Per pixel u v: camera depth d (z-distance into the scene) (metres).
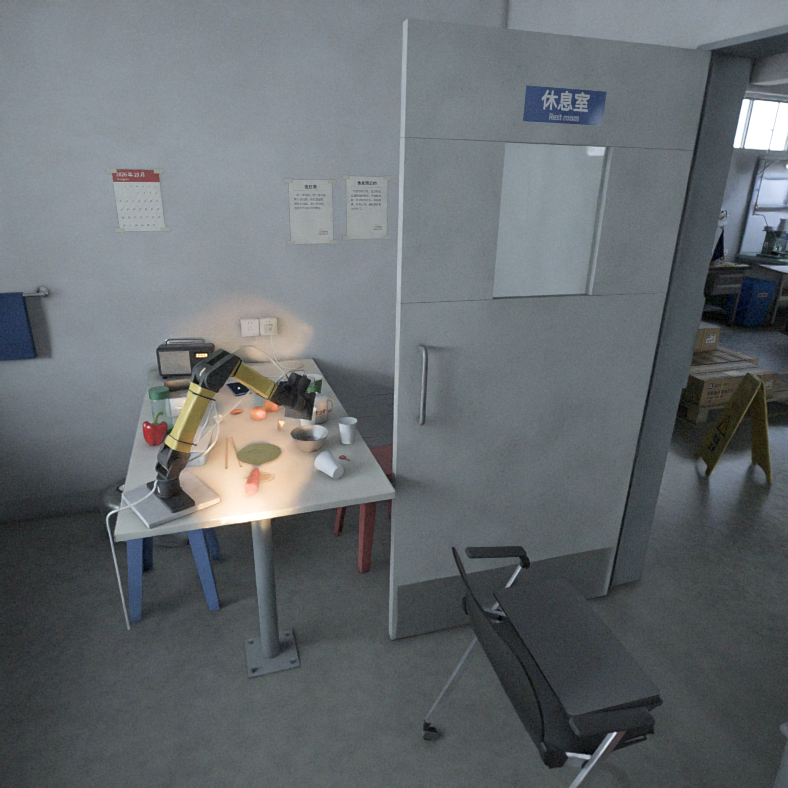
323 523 2.843
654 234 1.818
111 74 2.285
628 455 2.128
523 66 1.517
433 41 1.433
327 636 2.146
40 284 2.470
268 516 1.627
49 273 2.466
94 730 1.757
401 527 1.950
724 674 2.008
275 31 2.413
